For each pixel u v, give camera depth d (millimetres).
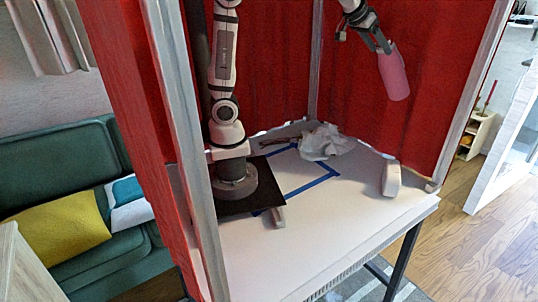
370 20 761
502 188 2133
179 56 295
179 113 322
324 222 879
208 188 395
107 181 1656
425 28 908
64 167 1481
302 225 869
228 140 828
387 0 984
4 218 1483
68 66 1517
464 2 795
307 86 1396
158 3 264
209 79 755
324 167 1121
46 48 1425
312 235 836
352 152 1212
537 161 2552
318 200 962
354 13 756
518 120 1591
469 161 2567
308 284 710
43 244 1162
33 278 918
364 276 1608
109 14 344
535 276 1610
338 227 862
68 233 1207
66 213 1281
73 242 1196
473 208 1963
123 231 1362
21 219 1261
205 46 800
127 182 1491
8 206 1415
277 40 1195
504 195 2182
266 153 1209
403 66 907
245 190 909
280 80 1290
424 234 1868
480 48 757
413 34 945
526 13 2116
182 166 364
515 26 2022
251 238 828
